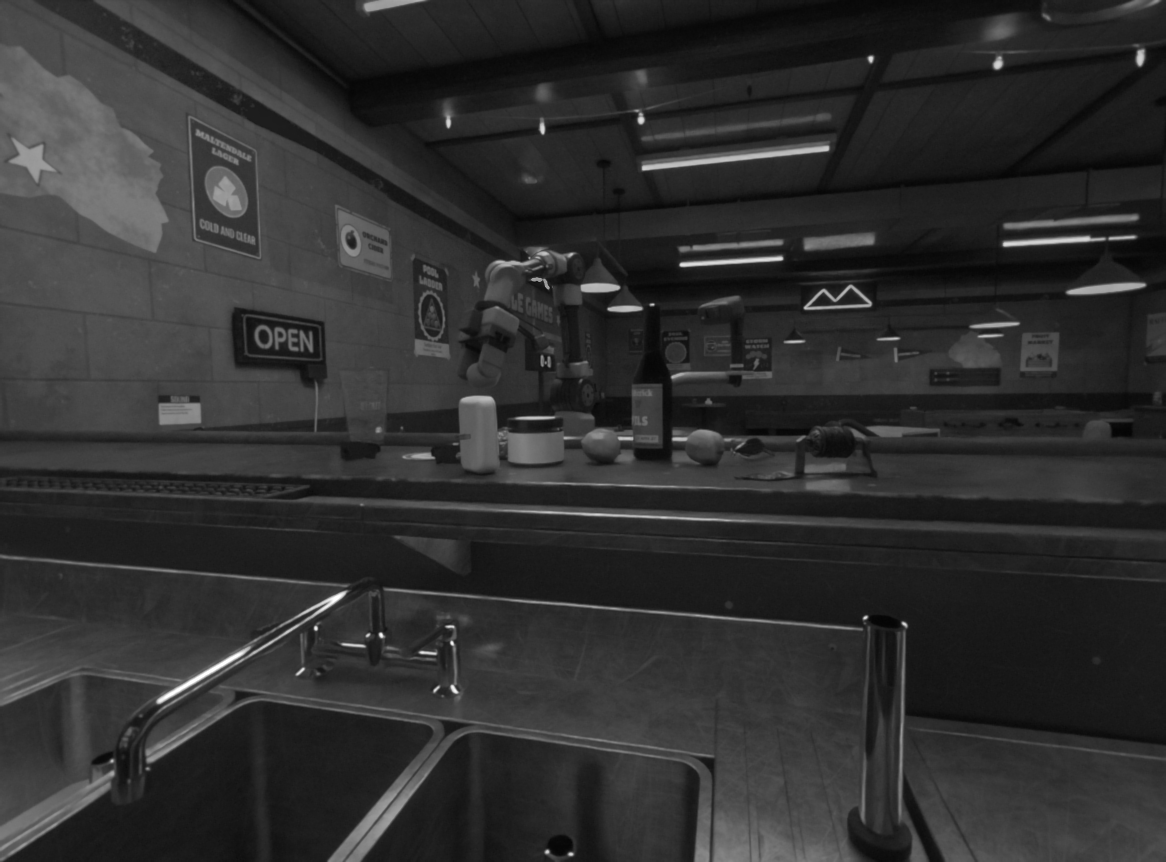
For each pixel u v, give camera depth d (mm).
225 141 2086
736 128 3308
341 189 2714
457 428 3892
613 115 3133
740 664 654
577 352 1136
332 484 690
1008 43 2513
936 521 525
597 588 704
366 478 679
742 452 783
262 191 2254
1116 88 2873
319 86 2565
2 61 1446
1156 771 526
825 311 7787
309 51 2503
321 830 661
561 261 1066
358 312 2844
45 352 1541
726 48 2335
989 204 4066
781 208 4404
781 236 4687
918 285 7501
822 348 7845
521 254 5045
